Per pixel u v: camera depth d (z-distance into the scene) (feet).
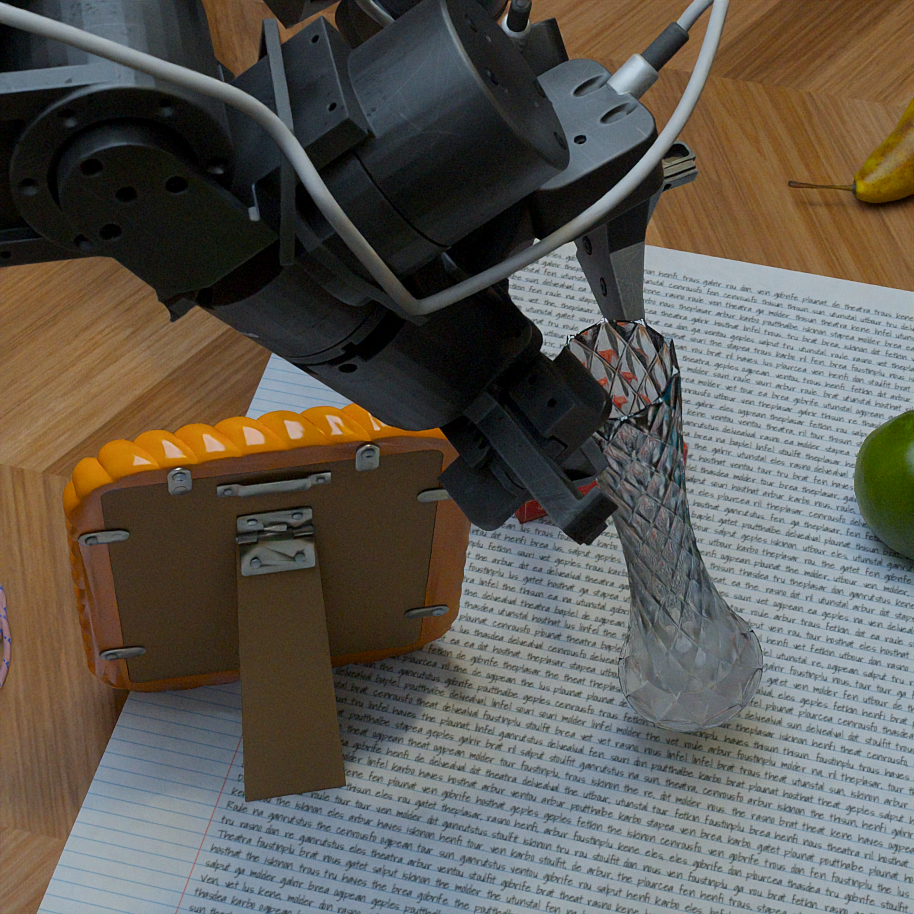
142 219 1.896
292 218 1.922
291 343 2.105
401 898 3.028
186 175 1.869
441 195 1.973
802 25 4.333
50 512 3.485
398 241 2.002
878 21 4.344
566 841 3.090
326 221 1.999
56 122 1.831
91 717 3.225
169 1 1.929
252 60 4.245
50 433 3.597
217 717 3.225
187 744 3.193
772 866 3.066
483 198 1.988
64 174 1.847
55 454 3.566
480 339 2.241
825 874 3.059
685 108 2.114
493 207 2.009
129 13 1.886
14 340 3.737
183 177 1.870
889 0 4.390
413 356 2.178
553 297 3.815
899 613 3.364
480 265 2.236
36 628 3.332
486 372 2.261
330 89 1.951
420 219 1.989
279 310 2.048
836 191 4.008
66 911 3.009
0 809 3.119
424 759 3.179
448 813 3.119
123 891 3.031
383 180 1.965
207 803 3.127
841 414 3.638
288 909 3.015
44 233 1.920
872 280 3.854
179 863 3.061
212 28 4.310
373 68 1.969
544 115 2.051
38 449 3.573
